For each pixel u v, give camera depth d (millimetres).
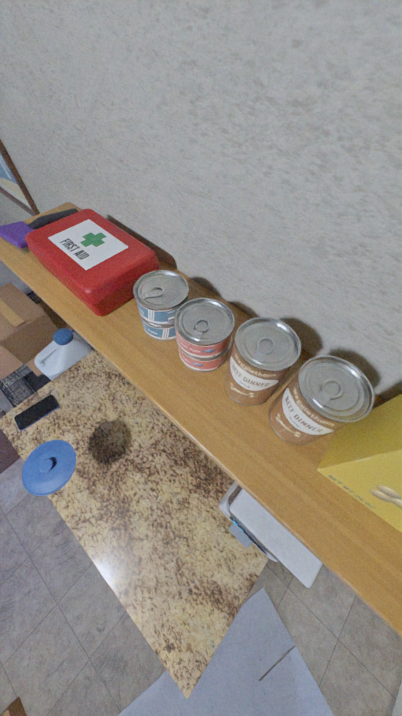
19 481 1584
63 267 397
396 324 275
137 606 633
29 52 390
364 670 1175
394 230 223
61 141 488
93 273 390
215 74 239
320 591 1321
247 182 286
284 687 1139
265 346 269
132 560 682
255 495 287
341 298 300
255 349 267
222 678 1152
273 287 361
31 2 328
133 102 321
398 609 237
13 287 1325
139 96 309
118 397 936
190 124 288
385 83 173
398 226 219
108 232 449
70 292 458
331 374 252
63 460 600
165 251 488
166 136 320
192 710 1102
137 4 246
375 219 227
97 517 733
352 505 282
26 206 876
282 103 219
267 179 269
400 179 199
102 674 1159
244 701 1117
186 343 319
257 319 287
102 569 671
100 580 1335
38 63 392
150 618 622
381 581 248
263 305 399
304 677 1155
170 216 413
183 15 226
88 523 725
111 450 834
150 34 255
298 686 1141
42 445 622
